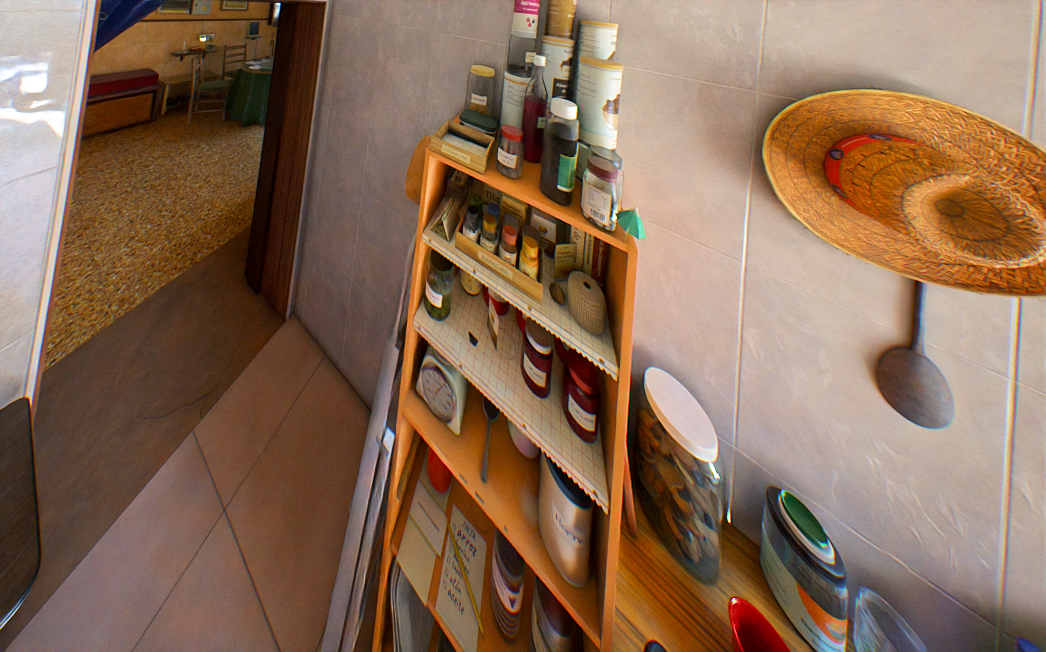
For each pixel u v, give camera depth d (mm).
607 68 664
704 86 723
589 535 556
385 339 1191
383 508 881
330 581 873
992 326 521
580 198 626
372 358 1220
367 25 1376
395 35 1275
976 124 523
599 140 665
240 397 1204
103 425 1107
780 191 624
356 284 1296
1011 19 527
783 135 633
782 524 581
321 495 1005
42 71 689
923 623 541
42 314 735
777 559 582
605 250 638
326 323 1380
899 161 517
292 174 1525
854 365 591
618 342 528
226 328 1422
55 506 946
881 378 571
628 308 509
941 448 540
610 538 507
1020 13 523
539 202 596
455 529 769
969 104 542
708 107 717
